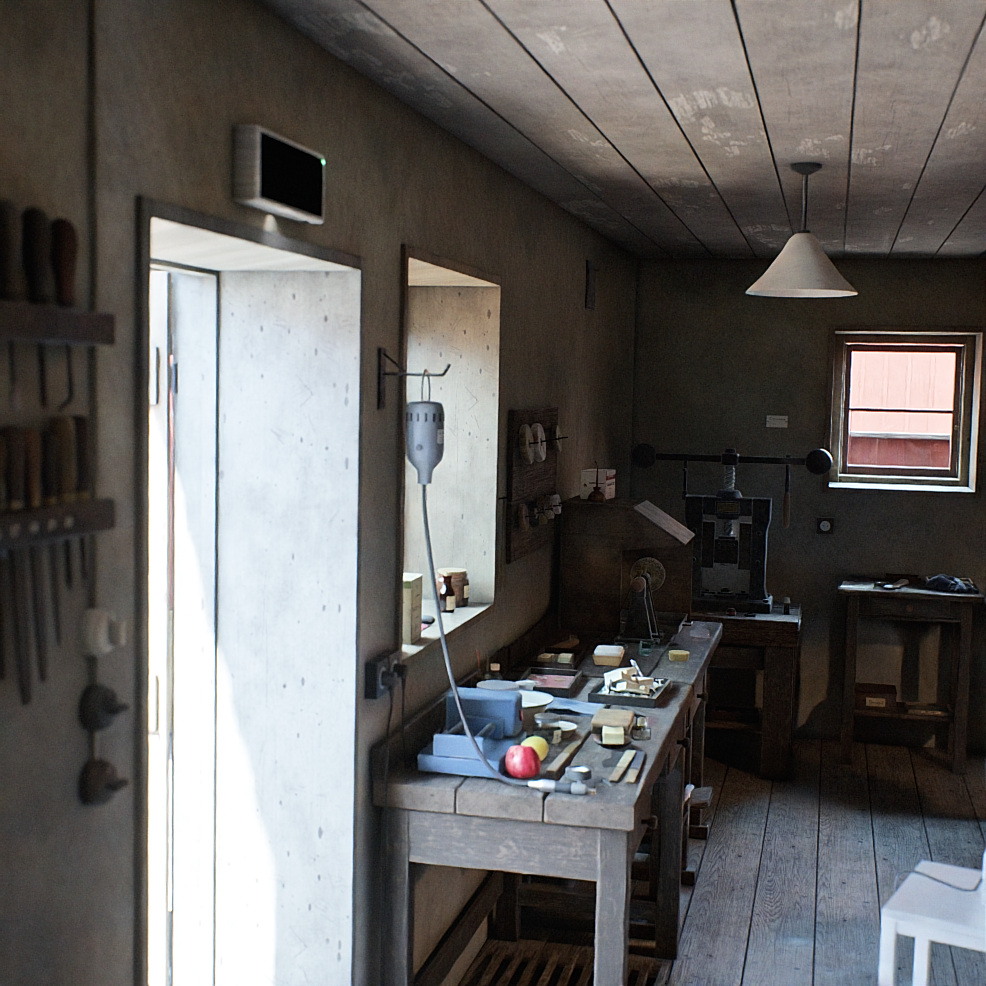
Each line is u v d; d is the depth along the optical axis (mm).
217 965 3213
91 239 1936
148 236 2079
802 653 7141
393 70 2954
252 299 3073
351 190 2966
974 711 6961
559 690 4123
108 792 1993
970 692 6959
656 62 2827
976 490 6871
